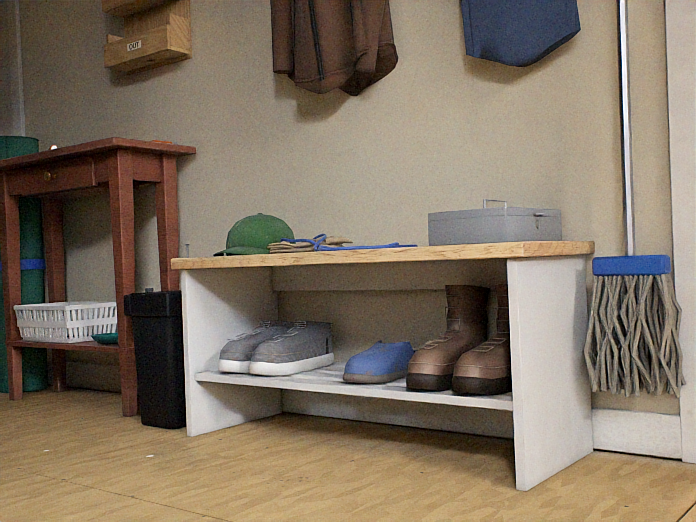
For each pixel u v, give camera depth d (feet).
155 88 8.390
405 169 6.454
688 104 5.053
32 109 9.861
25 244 9.250
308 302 7.141
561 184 5.636
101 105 8.984
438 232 5.154
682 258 5.098
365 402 6.715
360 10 6.252
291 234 6.640
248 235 6.408
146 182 8.033
